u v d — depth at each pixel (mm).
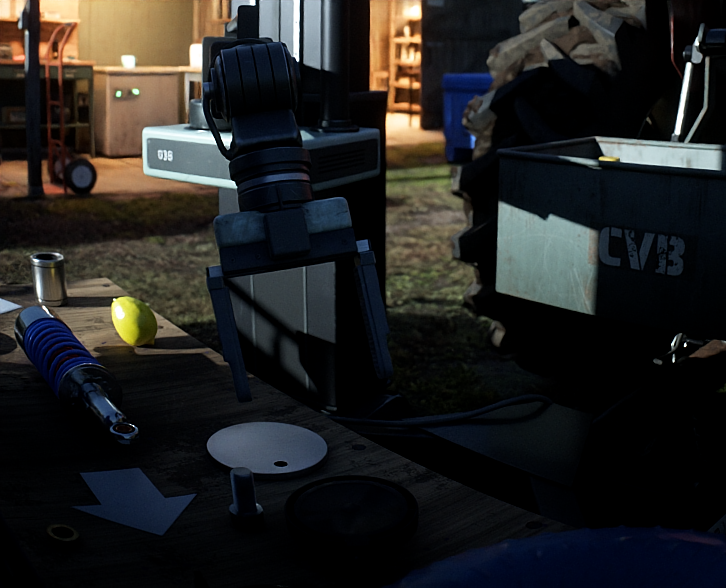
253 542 550
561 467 831
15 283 2980
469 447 907
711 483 832
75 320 1109
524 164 1335
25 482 572
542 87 1972
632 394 1154
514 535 568
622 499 885
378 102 1642
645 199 1151
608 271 1194
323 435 794
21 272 3180
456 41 10980
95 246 3765
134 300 1039
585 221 1234
